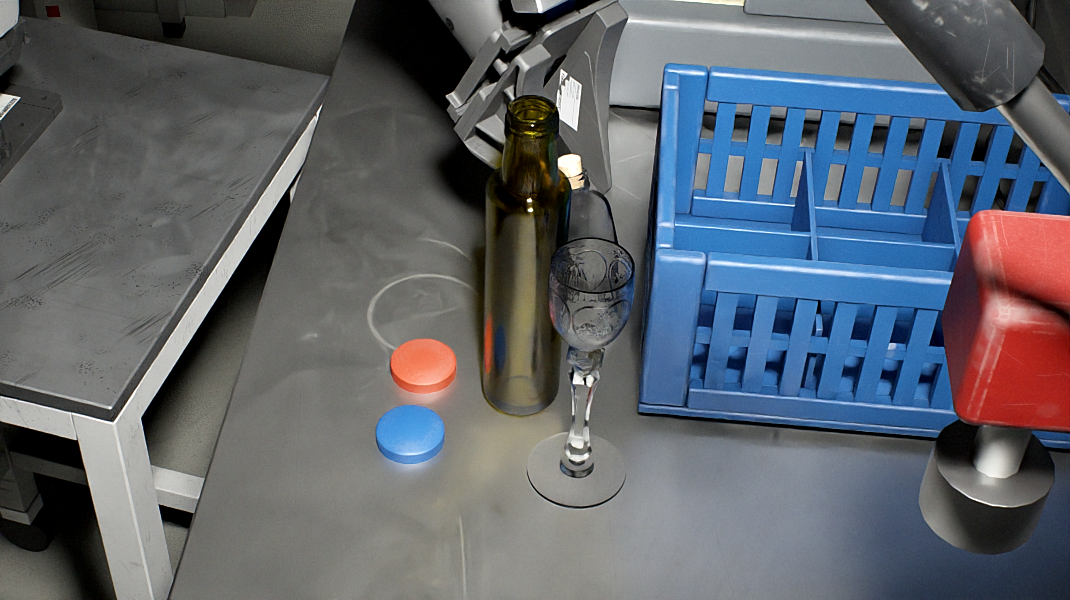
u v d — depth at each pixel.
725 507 0.955
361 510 0.944
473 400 1.013
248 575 0.906
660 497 0.959
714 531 0.941
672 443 0.991
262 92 1.382
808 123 1.242
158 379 1.179
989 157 1.071
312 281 1.090
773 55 1.190
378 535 0.931
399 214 1.145
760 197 1.119
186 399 2.229
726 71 1.046
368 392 1.015
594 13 0.940
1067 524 0.953
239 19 2.934
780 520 0.949
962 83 0.409
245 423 0.992
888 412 0.977
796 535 0.941
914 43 0.405
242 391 1.012
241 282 2.410
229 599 0.894
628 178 1.184
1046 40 1.341
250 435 0.985
